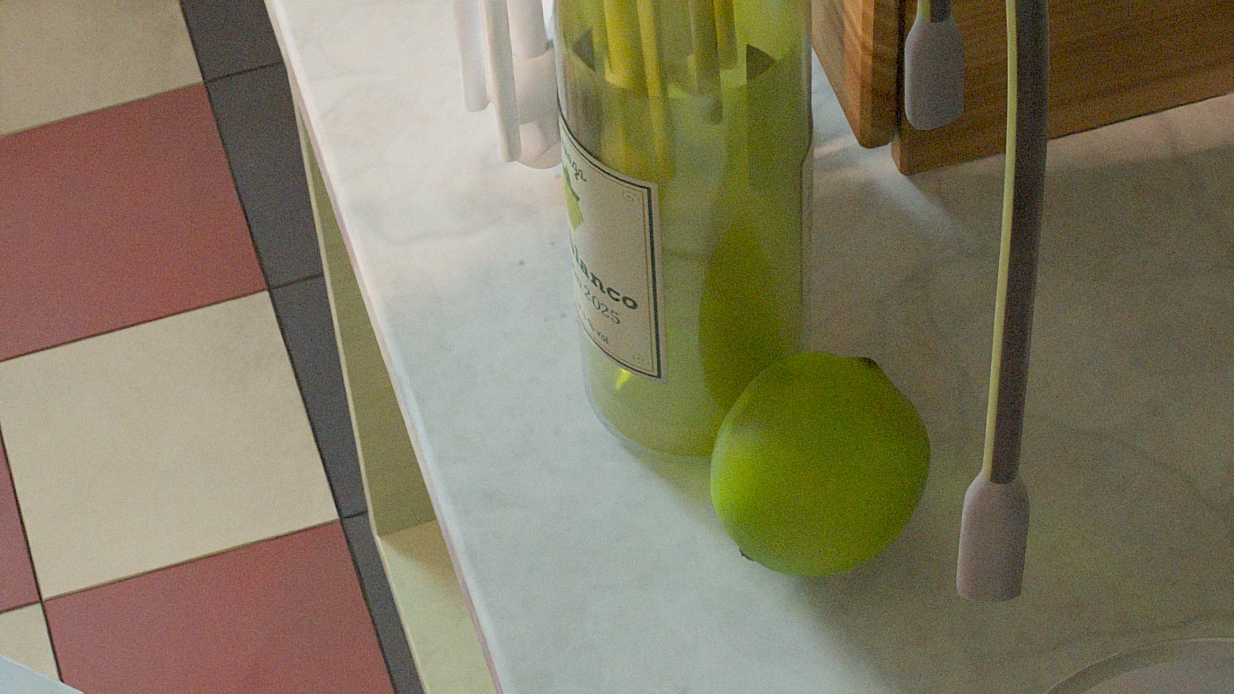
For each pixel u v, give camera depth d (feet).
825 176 3.793
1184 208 3.745
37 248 7.418
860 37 3.582
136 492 7.002
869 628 3.423
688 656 3.411
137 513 6.969
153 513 6.967
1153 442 3.551
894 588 3.452
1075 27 3.661
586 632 3.434
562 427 3.593
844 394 3.332
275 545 6.907
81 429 7.107
